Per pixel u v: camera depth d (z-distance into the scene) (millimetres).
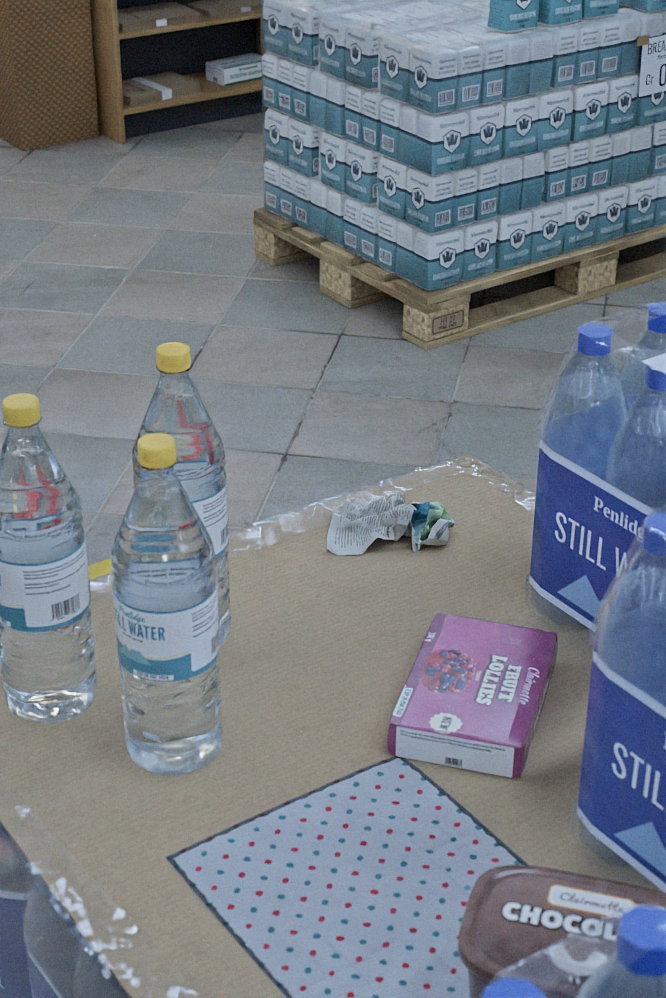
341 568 1710
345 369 3962
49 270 4527
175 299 4346
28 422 1351
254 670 1550
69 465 3529
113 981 1542
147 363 3990
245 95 5806
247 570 1706
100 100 5576
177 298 4353
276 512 3353
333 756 1437
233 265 4563
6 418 1351
